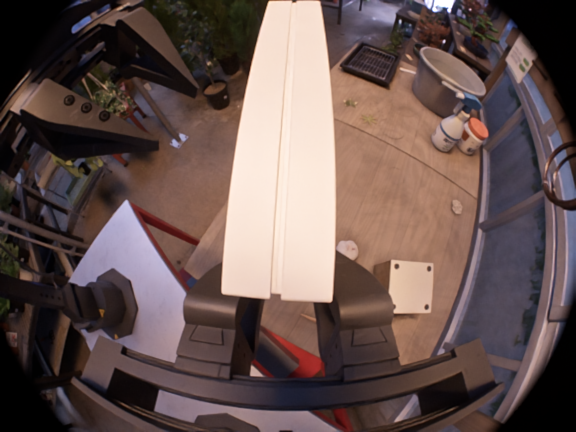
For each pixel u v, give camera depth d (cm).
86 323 38.0
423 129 56.5
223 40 149.4
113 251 50.2
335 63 187.1
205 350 5.5
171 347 41.0
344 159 54.2
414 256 44.5
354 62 69.5
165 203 145.3
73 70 6.7
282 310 43.4
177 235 86.4
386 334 5.7
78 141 7.2
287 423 33.4
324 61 5.0
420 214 47.7
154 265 48.1
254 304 10.0
